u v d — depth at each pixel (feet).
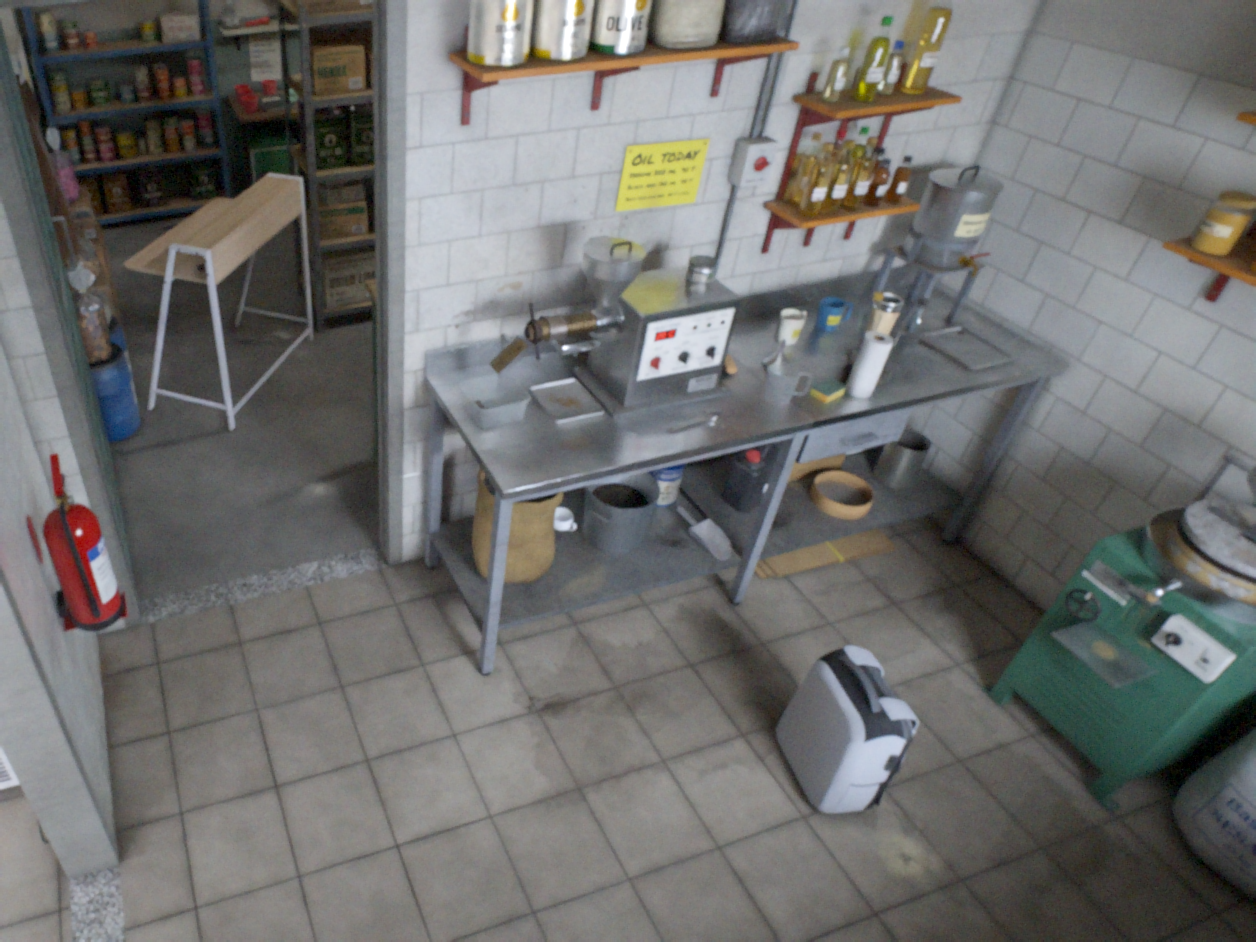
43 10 17.129
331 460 12.979
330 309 15.825
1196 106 7.890
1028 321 9.855
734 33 7.498
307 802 8.658
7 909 7.863
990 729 9.131
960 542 11.332
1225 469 7.672
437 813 8.538
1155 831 8.206
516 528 9.387
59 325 7.970
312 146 13.815
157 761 9.049
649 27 7.531
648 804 8.561
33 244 7.384
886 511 10.896
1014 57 9.337
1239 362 7.977
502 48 6.927
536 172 8.442
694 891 7.877
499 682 9.764
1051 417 9.822
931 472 11.564
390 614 10.590
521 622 9.652
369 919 7.747
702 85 8.406
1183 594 7.375
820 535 10.580
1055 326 9.569
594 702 9.525
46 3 6.344
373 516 11.987
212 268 11.955
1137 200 8.528
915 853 8.101
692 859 8.113
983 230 10.158
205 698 9.667
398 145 7.842
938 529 11.555
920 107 8.536
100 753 8.585
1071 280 9.302
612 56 7.243
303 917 7.771
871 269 10.644
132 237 19.471
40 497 8.218
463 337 9.384
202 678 9.884
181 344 15.720
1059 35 8.907
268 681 9.836
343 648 10.190
